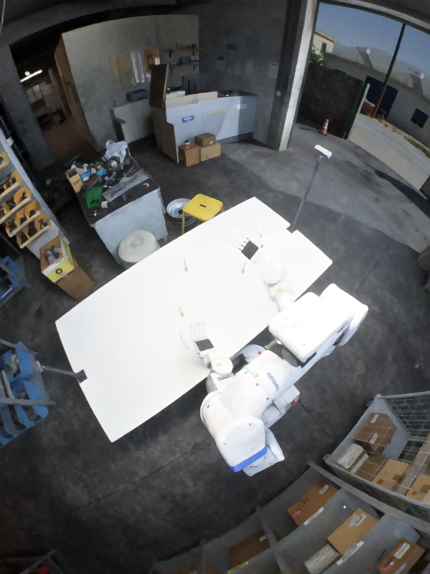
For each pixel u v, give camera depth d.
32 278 2.085
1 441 0.967
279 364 0.396
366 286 2.095
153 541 0.898
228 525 1.027
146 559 0.766
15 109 1.977
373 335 1.819
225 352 1.007
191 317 1.089
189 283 1.181
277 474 1.262
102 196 1.633
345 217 2.630
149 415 0.853
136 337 1.030
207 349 0.852
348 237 2.441
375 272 2.193
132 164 1.882
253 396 0.367
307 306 0.362
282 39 1.643
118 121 2.178
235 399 0.382
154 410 0.866
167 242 2.316
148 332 1.045
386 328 1.850
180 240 1.325
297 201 2.720
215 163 3.136
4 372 1.249
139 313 1.092
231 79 2.943
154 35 2.043
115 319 1.072
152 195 1.697
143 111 3.230
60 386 1.540
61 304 1.936
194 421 1.493
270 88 2.563
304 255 1.289
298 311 0.359
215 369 0.729
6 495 0.778
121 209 1.562
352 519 0.582
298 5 0.967
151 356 0.988
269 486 1.211
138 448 1.355
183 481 1.238
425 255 2.127
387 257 2.321
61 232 2.138
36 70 3.864
